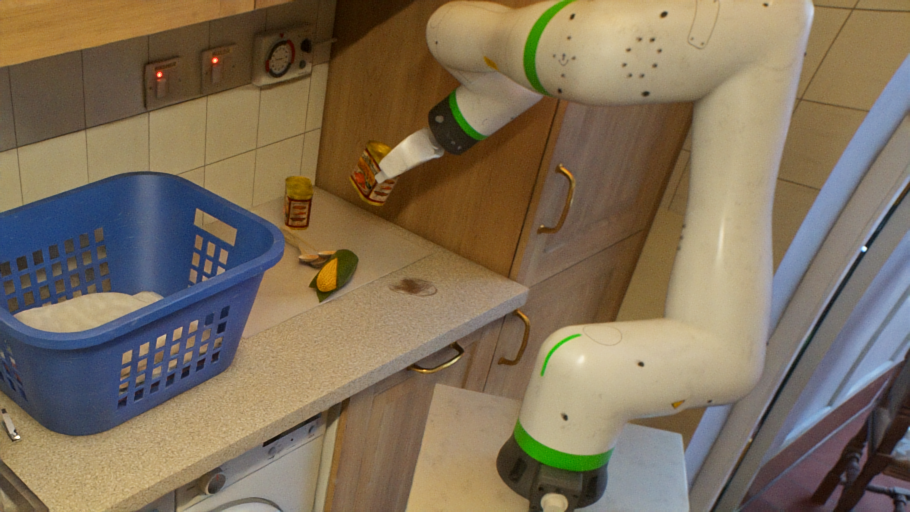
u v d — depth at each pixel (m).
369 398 1.763
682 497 1.354
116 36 1.302
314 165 2.203
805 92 1.860
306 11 1.935
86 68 1.672
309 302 1.814
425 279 1.892
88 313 1.670
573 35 1.138
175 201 1.703
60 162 1.741
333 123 2.111
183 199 1.687
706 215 1.217
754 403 2.367
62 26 1.241
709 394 1.248
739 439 2.435
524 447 1.327
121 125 1.786
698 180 1.221
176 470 1.429
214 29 1.809
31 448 1.465
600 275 2.161
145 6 1.307
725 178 1.193
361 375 1.631
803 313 2.198
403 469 2.025
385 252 1.973
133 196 1.716
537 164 1.749
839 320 2.223
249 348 1.692
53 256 1.845
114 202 1.701
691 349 1.222
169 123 1.858
